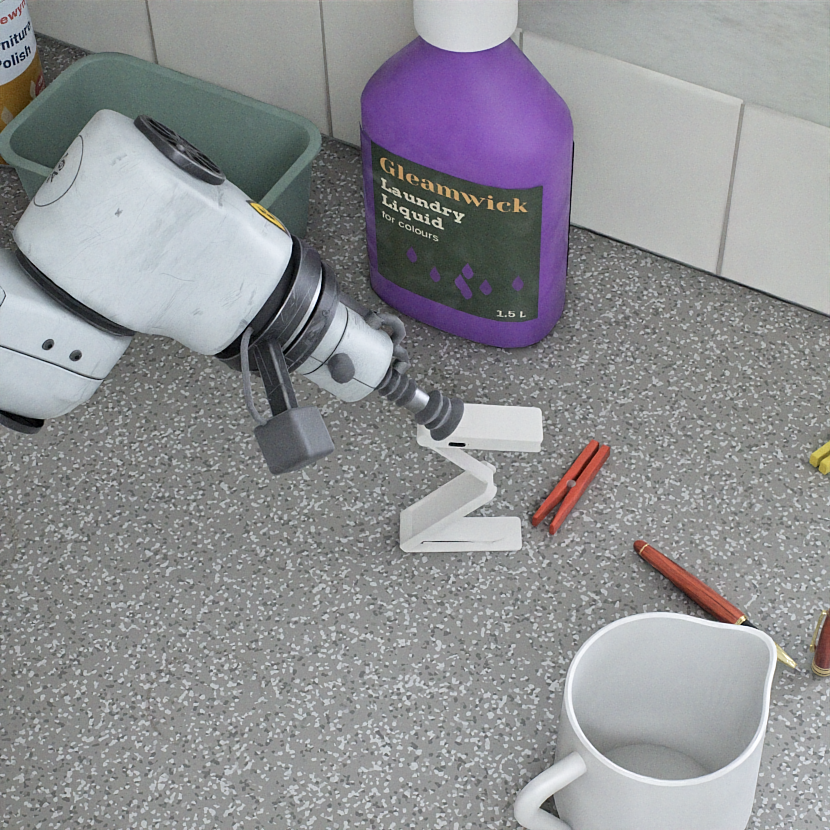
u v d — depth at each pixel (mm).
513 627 1052
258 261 828
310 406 809
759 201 1165
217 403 1169
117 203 789
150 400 1172
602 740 983
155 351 1200
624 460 1131
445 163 1086
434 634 1051
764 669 898
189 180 801
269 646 1048
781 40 1075
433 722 1013
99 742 1010
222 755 1003
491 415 1018
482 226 1111
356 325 877
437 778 990
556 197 1106
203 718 1018
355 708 1020
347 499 1116
